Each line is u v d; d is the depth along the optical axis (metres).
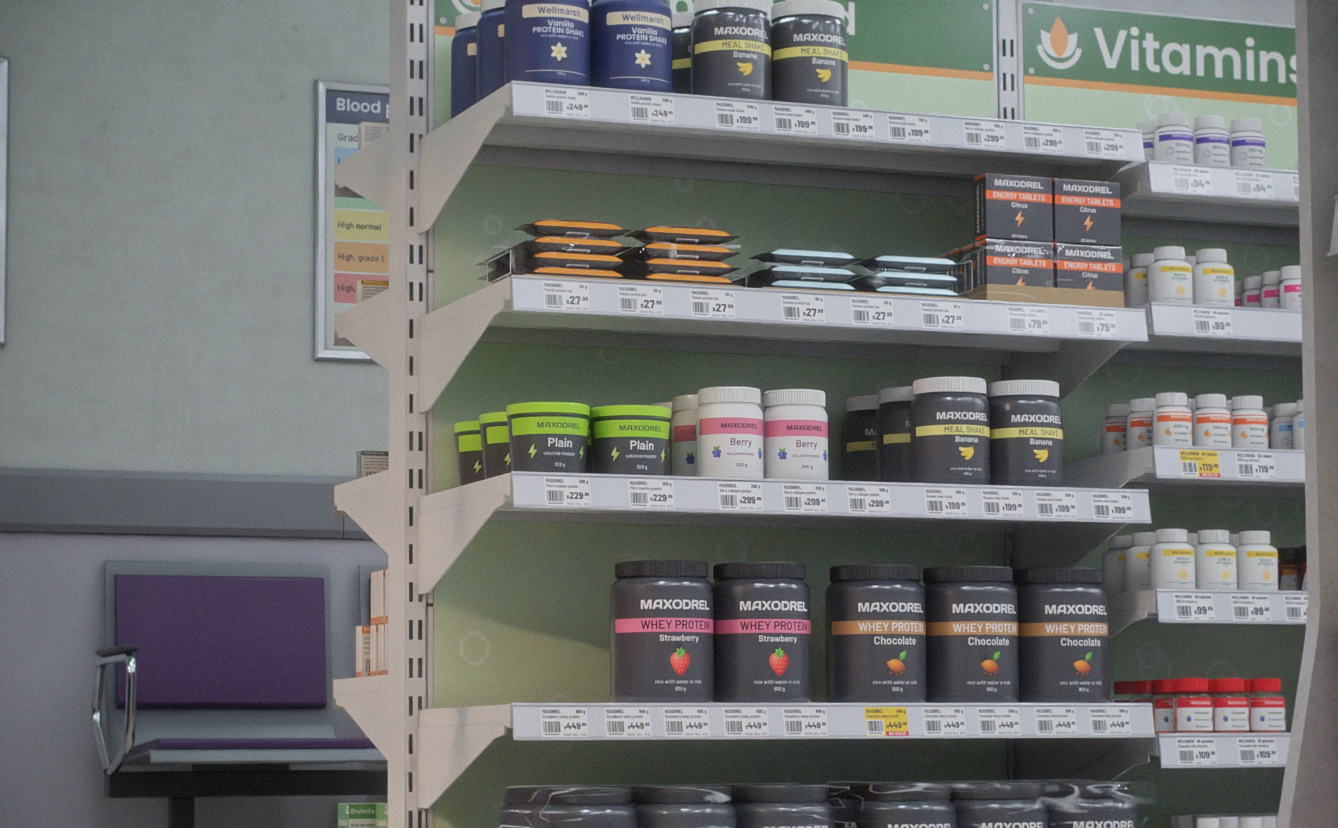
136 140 7.084
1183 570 4.251
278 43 7.227
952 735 4.073
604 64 4.018
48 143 7.008
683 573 3.983
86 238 7.023
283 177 7.206
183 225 7.109
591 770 4.307
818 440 4.065
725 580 4.048
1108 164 4.343
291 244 7.201
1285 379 4.777
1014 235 4.194
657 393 4.388
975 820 4.051
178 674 6.938
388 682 4.289
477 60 4.116
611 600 4.016
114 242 7.047
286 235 7.198
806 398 4.063
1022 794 4.059
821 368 4.486
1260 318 4.305
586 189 4.372
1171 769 4.649
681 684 3.963
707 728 3.948
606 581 4.337
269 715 7.022
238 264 7.150
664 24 4.037
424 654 4.231
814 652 4.447
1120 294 4.246
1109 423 4.404
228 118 7.168
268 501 7.112
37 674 6.905
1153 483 4.519
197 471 7.076
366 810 4.635
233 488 7.084
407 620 4.226
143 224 7.075
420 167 4.272
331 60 7.271
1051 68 4.666
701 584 3.994
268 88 7.209
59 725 6.915
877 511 4.059
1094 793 4.102
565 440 3.935
